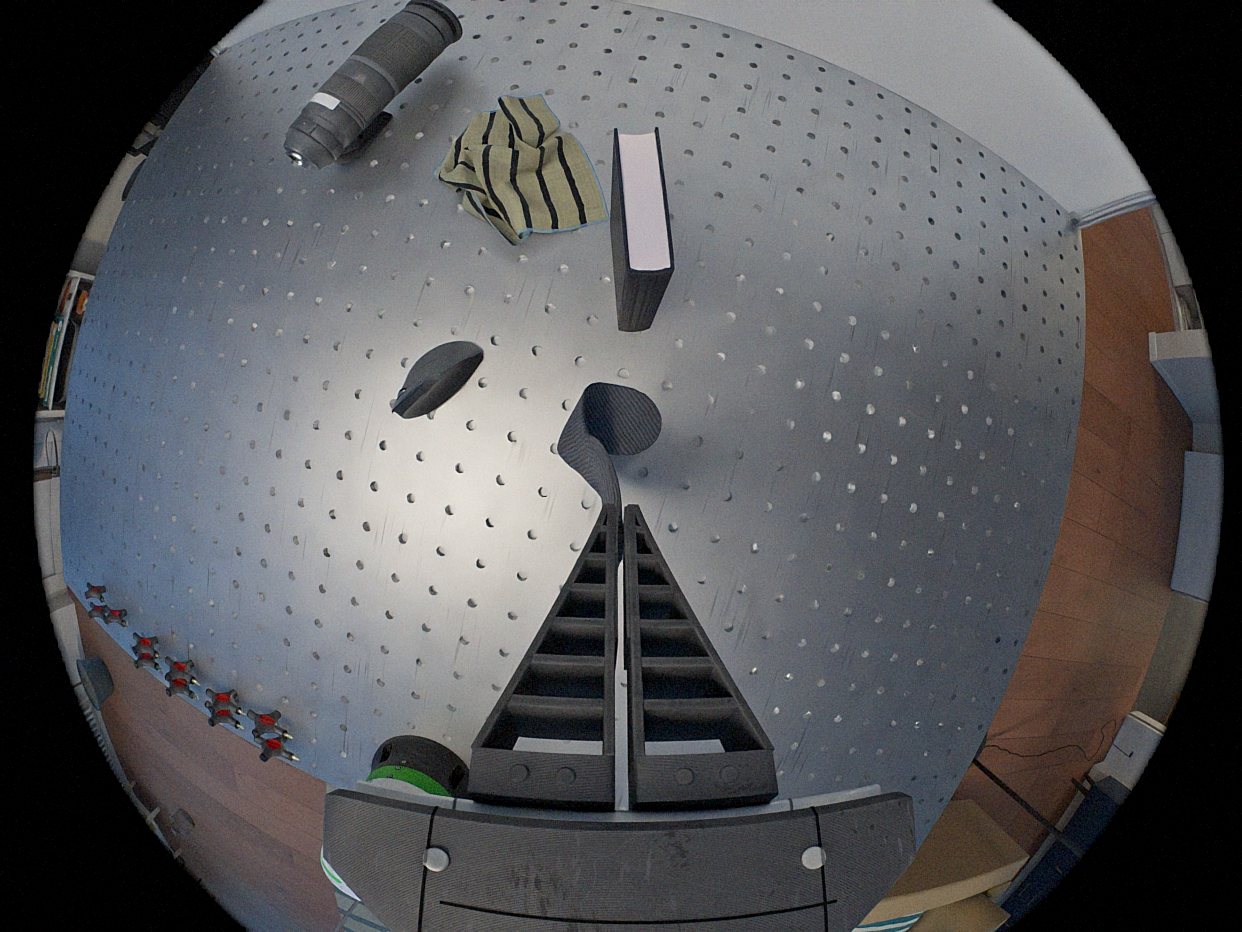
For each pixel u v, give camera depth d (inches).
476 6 21.40
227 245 21.63
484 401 23.03
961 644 25.04
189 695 21.35
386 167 21.99
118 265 20.79
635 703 4.85
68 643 44.87
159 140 20.00
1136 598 62.14
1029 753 62.20
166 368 21.81
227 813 55.89
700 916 2.99
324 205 21.92
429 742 23.51
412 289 22.53
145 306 21.49
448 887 3.02
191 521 22.47
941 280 23.74
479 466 23.19
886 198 23.34
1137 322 58.89
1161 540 62.04
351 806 3.44
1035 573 25.12
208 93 20.17
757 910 3.01
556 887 3.16
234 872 56.71
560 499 23.45
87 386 21.19
